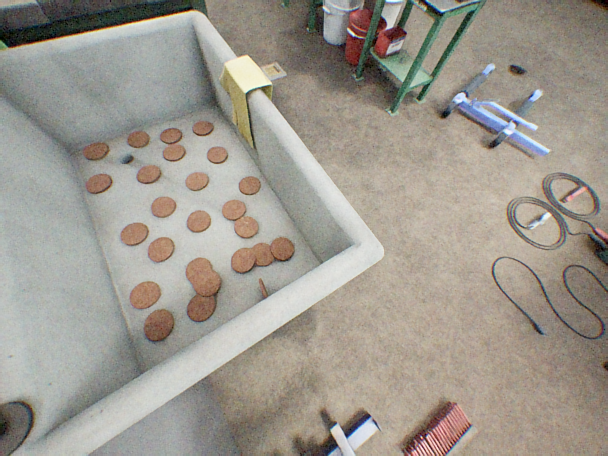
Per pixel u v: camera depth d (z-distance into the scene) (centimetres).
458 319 118.6
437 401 103.6
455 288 125.0
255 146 64.7
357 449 94.7
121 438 45.5
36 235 41.7
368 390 103.2
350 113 172.3
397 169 154.6
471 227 141.1
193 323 54.8
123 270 58.3
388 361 108.4
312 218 51.8
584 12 266.8
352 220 40.9
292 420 96.8
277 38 202.3
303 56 195.1
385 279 124.0
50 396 30.4
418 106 181.3
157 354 51.8
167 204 65.6
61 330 36.7
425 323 116.5
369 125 168.9
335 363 106.4
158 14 73.8
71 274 44.9
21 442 26.1
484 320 119.4
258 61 187.9
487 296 124.6
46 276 39.2
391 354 109.7
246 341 32.6
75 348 37.5
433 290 123.6
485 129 176.7
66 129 66.2
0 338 30.0
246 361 104.0
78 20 62.4
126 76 63.7
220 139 77.3
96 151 70.7
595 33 249.1
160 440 55.1
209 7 213.0
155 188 68.2
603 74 218.9
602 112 195.9
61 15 57.2
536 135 178.4
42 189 49.6
